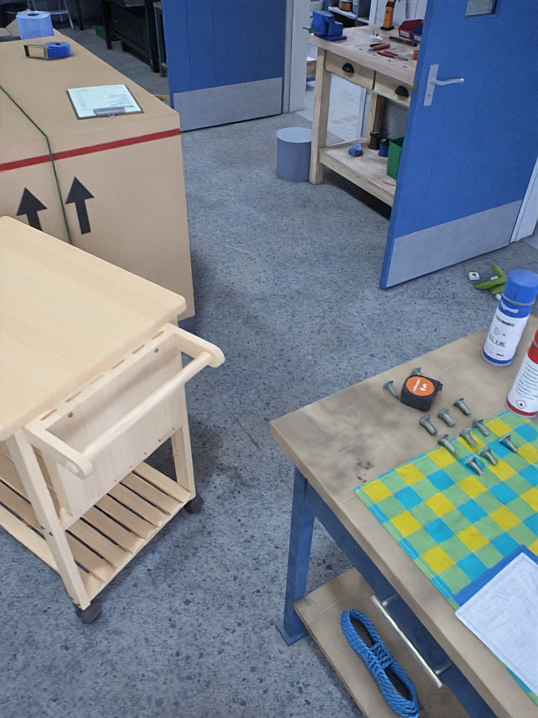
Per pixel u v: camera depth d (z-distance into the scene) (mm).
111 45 6366
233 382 2550
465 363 1335
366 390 1264
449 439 1165
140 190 2182
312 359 2673
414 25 3465
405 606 1016
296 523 1369
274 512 2065
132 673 1661
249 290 3067
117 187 2126
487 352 1332
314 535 2000
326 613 1571
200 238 3450
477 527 1015
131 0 5310
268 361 2656
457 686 954
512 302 1225
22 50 2639
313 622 1552
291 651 1715
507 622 889
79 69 2447
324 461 1118
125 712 1587
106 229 2196
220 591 1846
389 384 1253
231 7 4280
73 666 1672
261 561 1925
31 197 1979
